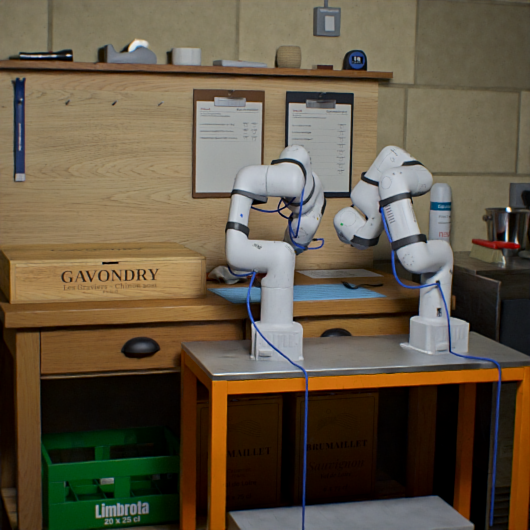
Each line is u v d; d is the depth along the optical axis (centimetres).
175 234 353.8
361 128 369.1
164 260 307.0
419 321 291.4
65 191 341.1
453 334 288.2
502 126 388.3
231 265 281.4
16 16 332.0
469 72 381.6
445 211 367.0
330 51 364.8
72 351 292.0
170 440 332.7
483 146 386.9
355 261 374.6
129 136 345.2
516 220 367.8
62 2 335.8
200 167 352.2
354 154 369.5
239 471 324.9
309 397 329.0
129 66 331.3
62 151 339.3
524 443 285.4
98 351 294.2
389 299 316.0
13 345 307.5
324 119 363.3
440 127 380.8
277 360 276.6
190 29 349.2
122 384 357.1
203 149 351.8
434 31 375.5
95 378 354.0
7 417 337.3
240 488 325.7
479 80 383.2
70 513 303.9
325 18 357.7
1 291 313.9
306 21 360.9
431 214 368.8
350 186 369.1
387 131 374.8
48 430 351.3
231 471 324.1
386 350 291.2
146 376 359.3
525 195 386.7
